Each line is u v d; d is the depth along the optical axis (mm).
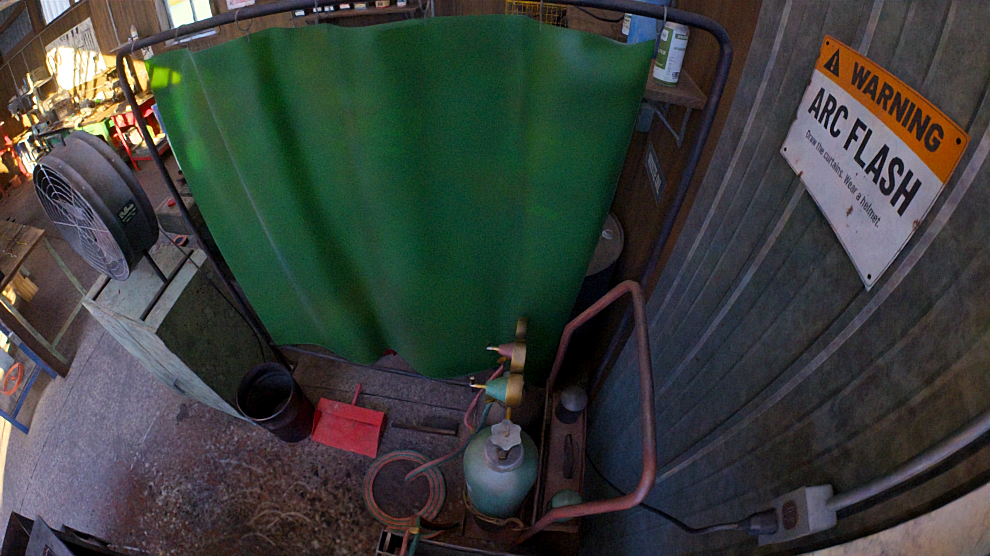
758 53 568
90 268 2461
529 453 780
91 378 1757
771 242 540
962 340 171
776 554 345
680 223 984
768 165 558
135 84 3289
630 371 1264
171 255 1353
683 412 788
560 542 1444
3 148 3313
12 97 3131
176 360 1244
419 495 1586
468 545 1436
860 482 258
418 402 1905
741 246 644
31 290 2138
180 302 1215
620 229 1535
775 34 493
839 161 365
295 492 1536
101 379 1770
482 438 802
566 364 1877
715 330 710
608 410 1458
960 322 176
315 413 1768
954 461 144
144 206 1022
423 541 868
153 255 1351
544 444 1773
